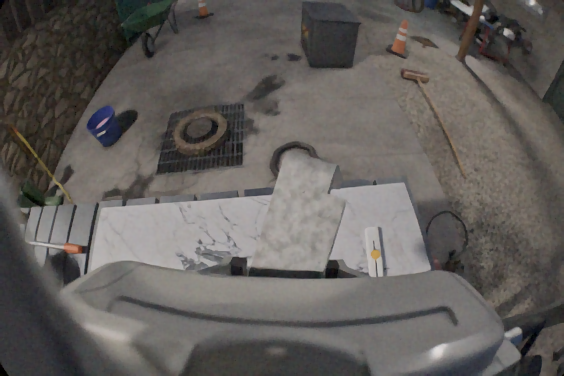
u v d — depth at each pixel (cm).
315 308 9.1
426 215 135.5
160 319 7.7
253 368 5.6
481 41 297.9
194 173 151.9
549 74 209.1
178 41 267.0
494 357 5.1
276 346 5.5
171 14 353.0
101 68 222.1
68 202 138.9
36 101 120.3
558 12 108.5
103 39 211.2
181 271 11.7
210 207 51.7
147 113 186.5
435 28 335.2
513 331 5.9
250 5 340.5
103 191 144.6
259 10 320.9
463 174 150.9
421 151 162.7
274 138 166.9
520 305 94.2
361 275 13.5
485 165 157.7
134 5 256.1
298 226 14.7
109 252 45.0
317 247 14.3
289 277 14.6
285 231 14.9
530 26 207.0
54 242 44.8
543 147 178.1
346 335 7.6
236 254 46.4
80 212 50.3
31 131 119.3
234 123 175.1
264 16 302.2
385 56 239.0
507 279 106.7
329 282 11.3
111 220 49.3
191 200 52.8
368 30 281.9
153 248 46.3
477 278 110.9
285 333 5.8
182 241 47.5
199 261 45.4
